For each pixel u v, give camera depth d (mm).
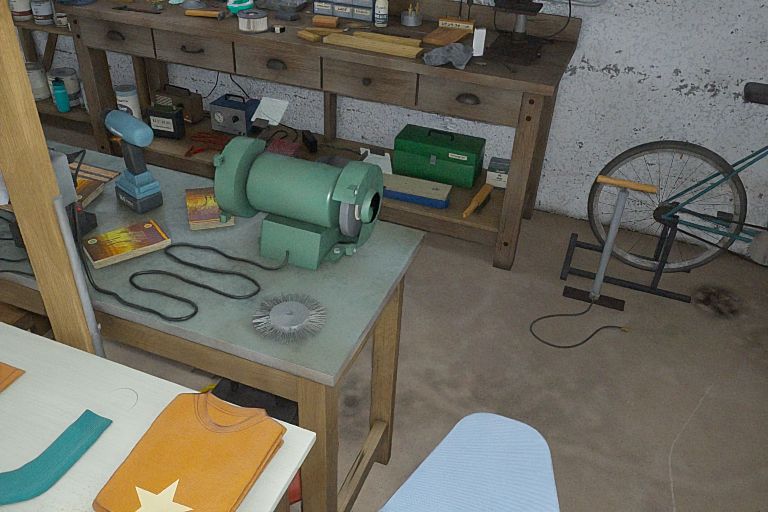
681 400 2360
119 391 1232
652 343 2610
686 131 2962
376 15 2951
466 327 2643
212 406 1173
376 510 1940
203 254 1509
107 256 1451
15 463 1090
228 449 1089
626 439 2201
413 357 2486
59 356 1301
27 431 1146
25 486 1050
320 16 2969
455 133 3270
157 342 1425
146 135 1519
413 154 3206
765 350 2604
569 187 3317
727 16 2670
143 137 1515
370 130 3564
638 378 2444
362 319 1342
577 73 3002
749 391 2412
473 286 2873
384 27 2971
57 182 1221
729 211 3078
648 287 2888
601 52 2921
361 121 3556
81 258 1475
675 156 3038
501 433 1061
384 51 2658
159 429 1111
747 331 2697
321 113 3623
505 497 963
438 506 945
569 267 2993
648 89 2924
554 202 3388
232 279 1435
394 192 3057
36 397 1211
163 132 3508
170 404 1161
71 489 1054
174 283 1414
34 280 1403
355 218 1410
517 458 1022
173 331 1313
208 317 1327
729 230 2734
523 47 2722
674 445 2189
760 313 2800
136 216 1632
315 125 3677
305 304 1354
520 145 2640
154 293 1383
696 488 2051
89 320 1348
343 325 1324
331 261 1502
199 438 1103
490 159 3396
